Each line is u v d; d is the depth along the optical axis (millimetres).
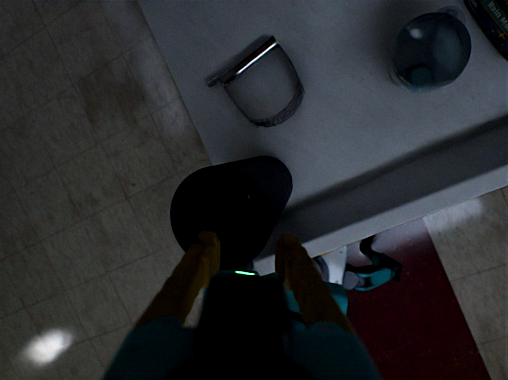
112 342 1768
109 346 1776
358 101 568
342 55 562
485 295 1346
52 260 1762
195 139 1492
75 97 1581
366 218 521
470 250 1330
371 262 1419
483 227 1307
